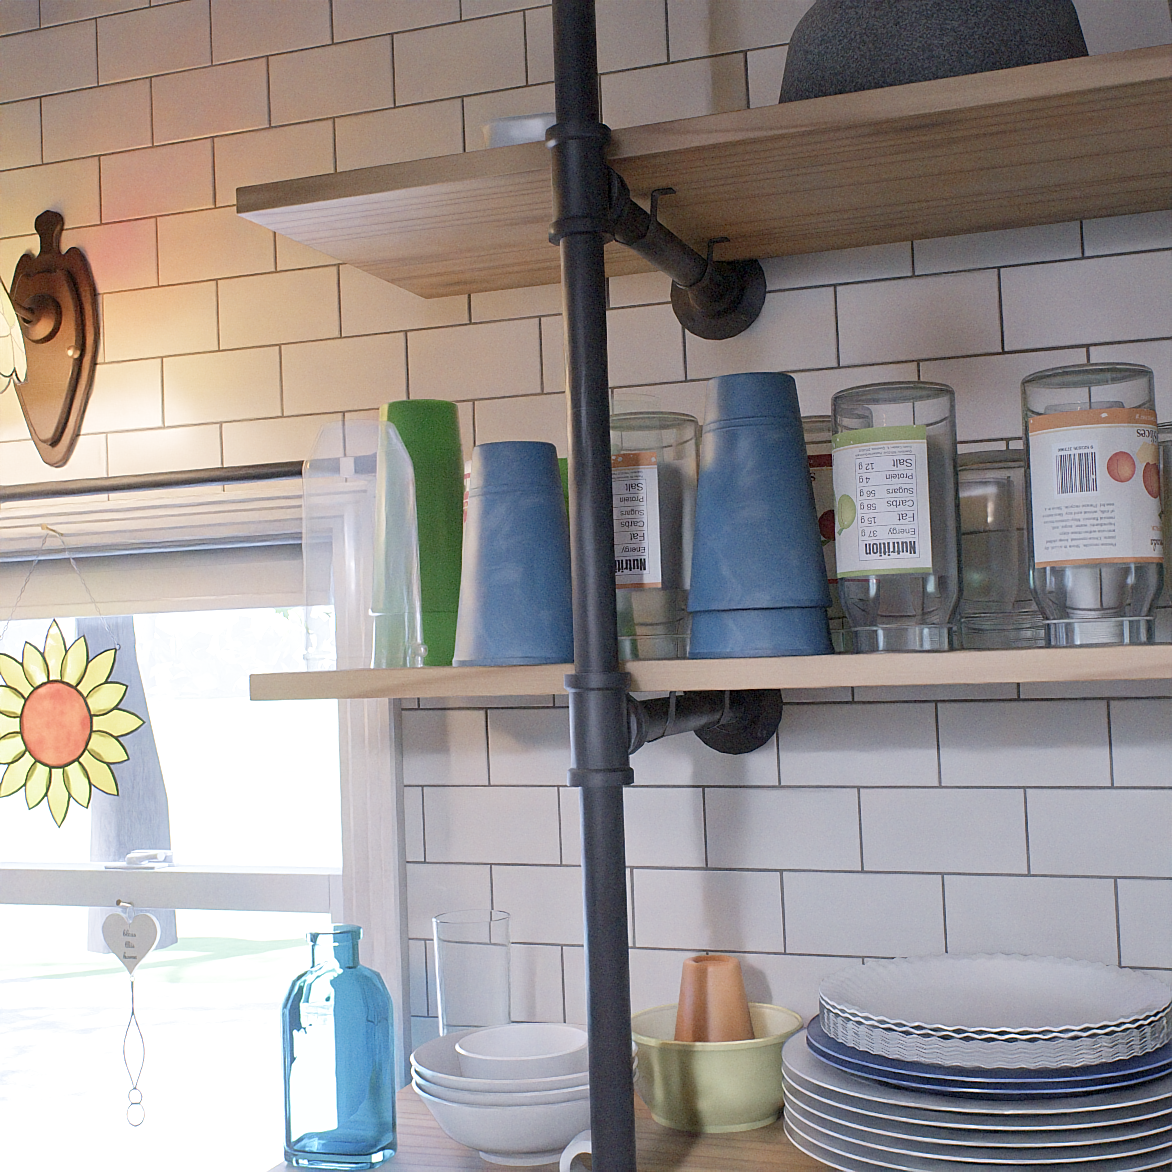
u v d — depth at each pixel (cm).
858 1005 104.5
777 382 97.4
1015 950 117.8
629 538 102.0
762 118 94.9
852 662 92.3
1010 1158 90.9
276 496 138.3
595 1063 93.6
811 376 124.0
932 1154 92.0
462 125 135.0
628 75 129.8
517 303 132.8
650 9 129.3
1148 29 115.9
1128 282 116.1
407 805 135.3
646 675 96.6
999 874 118.4
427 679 101.7
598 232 94.8
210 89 143.7
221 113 143.3
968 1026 94.0
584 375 94.8
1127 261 116.1
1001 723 118.5
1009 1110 90.6
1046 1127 89.9
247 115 142.3
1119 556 89.1
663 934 127.2
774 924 124.1
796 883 123.6
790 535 95.9
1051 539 90.8
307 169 140.1
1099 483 89.3
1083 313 117.1
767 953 124.3
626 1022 93.8
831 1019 100.8
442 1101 102.6
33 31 150.9
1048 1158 90.6
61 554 150.9
